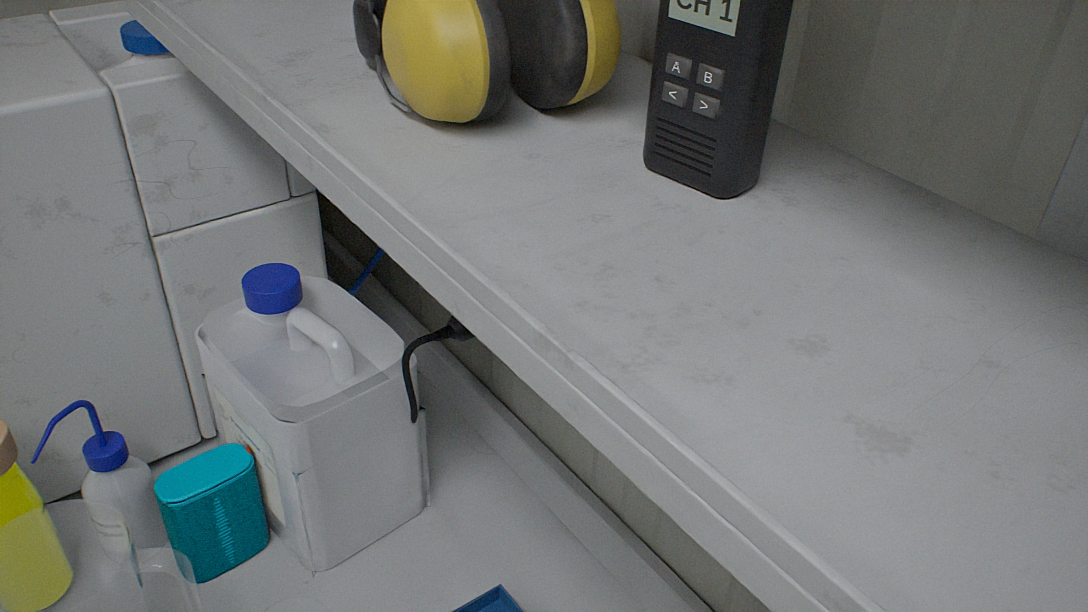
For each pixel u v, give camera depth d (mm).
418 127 488
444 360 1048
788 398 313
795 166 466
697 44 401
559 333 340
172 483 798
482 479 975
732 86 397
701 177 430
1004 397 318
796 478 282
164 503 786
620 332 342
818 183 451
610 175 449
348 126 486
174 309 885
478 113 466
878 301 365
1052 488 282
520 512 939
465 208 416
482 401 993
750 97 399
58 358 835
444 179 439
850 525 267
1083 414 312
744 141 412
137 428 925
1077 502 278
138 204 811
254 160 857
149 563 869
